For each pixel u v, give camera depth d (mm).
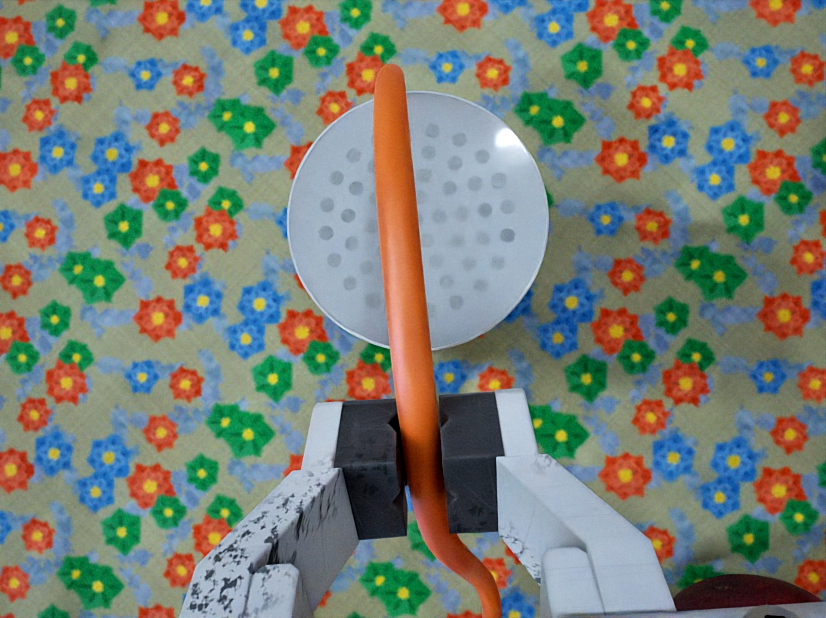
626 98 260
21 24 273
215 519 263
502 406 101
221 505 263
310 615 81
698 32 259
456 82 263
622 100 260
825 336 253
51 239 269
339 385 262
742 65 258
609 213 259
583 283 258
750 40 258
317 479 91
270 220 265
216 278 265
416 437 99
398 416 101
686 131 258
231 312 265
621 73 260
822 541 251
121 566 264
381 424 100
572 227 259
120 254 268
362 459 94
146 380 266
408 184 100
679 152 258
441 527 114
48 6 272
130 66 270
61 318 268
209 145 267
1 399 268
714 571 253
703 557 253
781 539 252
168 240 267
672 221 257
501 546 257
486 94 262
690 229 257
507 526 97
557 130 261
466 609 257
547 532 85
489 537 257
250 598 74
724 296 256
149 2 270
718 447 254
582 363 258
